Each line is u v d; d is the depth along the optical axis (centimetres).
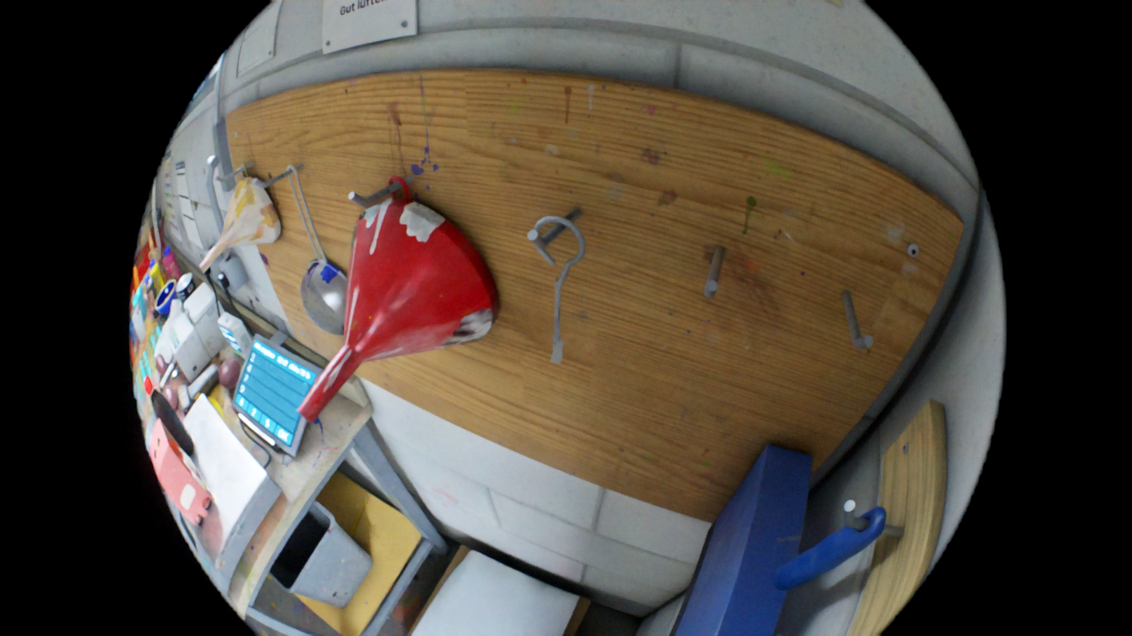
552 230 24.9
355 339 30.8
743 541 28.7
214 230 66.9
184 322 70.6
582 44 22.2
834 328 24.9
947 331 20.9
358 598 100.0
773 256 24.0
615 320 33.0
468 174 29.4
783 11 15.5
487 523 97.9
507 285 35.4
